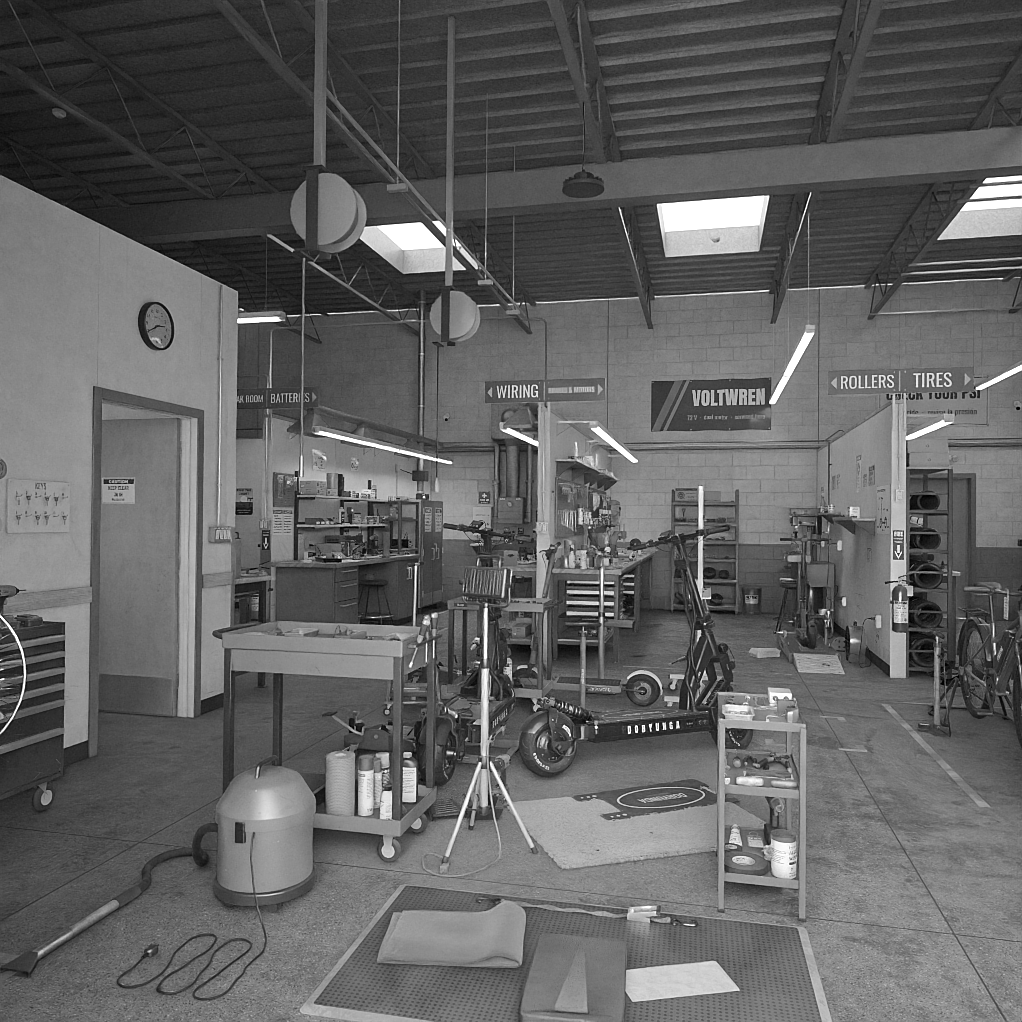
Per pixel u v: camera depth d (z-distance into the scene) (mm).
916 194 8989
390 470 12148
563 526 8809
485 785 3463
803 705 6248
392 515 11427
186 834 3590
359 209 3909
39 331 4362
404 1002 2336
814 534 12499
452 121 5835
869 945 2699
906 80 6636
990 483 11954
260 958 2584
